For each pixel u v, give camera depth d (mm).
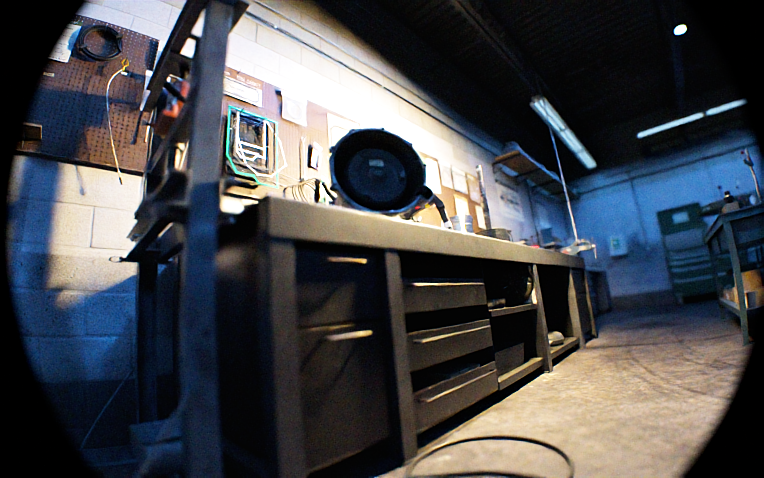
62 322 1244
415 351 1301
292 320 916
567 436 1144
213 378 778
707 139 5751
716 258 5166
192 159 859
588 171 7464
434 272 2072
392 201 1541
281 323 890
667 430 993
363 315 1148
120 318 1427
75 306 1299
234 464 990
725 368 1442
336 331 1052
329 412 966
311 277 1029
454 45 4619
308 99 2606
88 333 1314
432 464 1077
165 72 1278
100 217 1448
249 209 1039
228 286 1296
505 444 1165
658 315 4568
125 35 1633
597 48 4754
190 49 1953
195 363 757
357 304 1140
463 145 4482
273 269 908
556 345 2693
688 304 5377
